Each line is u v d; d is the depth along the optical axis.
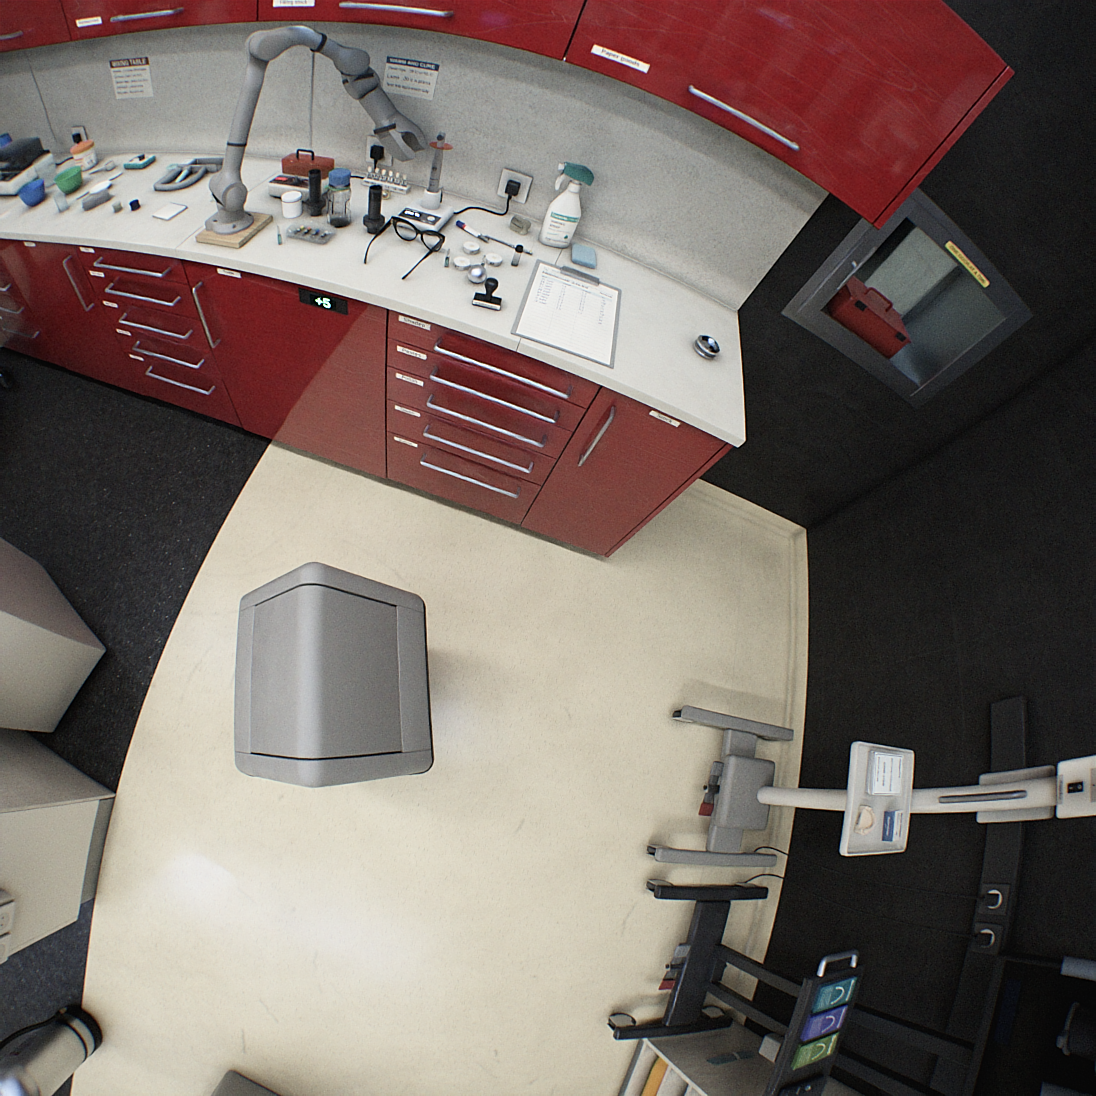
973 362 1.023
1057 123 0.347
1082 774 0.413
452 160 0.985
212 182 0.693
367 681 0.695
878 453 1.518
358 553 1.536
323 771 0.562
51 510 1.198
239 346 1.071
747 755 1.472
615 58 0.500
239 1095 0.576
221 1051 0.694
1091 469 0.720
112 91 0.643
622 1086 0.957
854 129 0.477
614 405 1.011
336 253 0.869
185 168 0.849
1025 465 0.972
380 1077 0.820
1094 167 0.361
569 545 1.781
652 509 1.342
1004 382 1.018
